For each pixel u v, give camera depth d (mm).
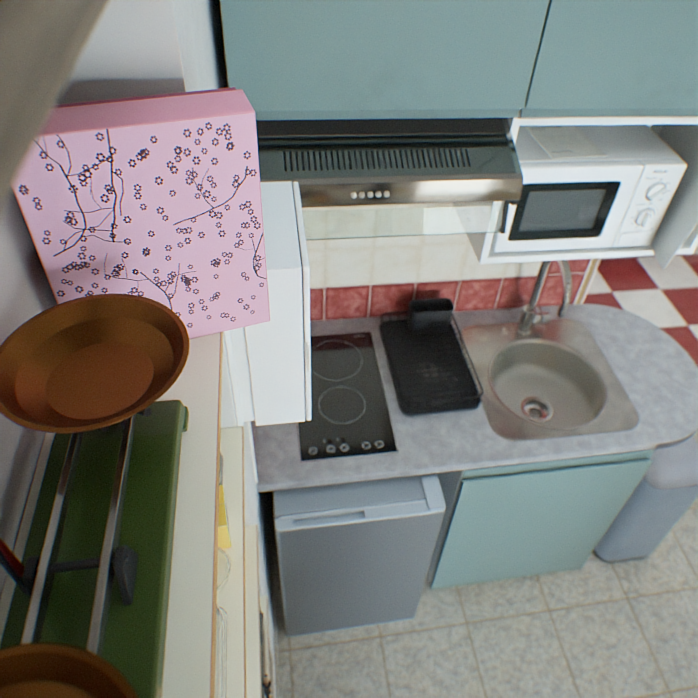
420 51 1157
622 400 1981
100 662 377
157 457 605
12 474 590
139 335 620
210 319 785
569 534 2173
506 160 1292
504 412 1911
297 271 913
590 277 2231
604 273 3965
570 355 2149
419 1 1094
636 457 1896
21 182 580
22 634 479
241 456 1069
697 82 1299
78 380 582
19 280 636
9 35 177
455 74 1199
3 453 574
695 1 1176
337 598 2032
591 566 2502
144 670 467
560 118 1333
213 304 771
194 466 657
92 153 588
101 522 552
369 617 2197
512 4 1124
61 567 481
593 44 1203
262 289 786
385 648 2218
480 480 1801
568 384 2198
